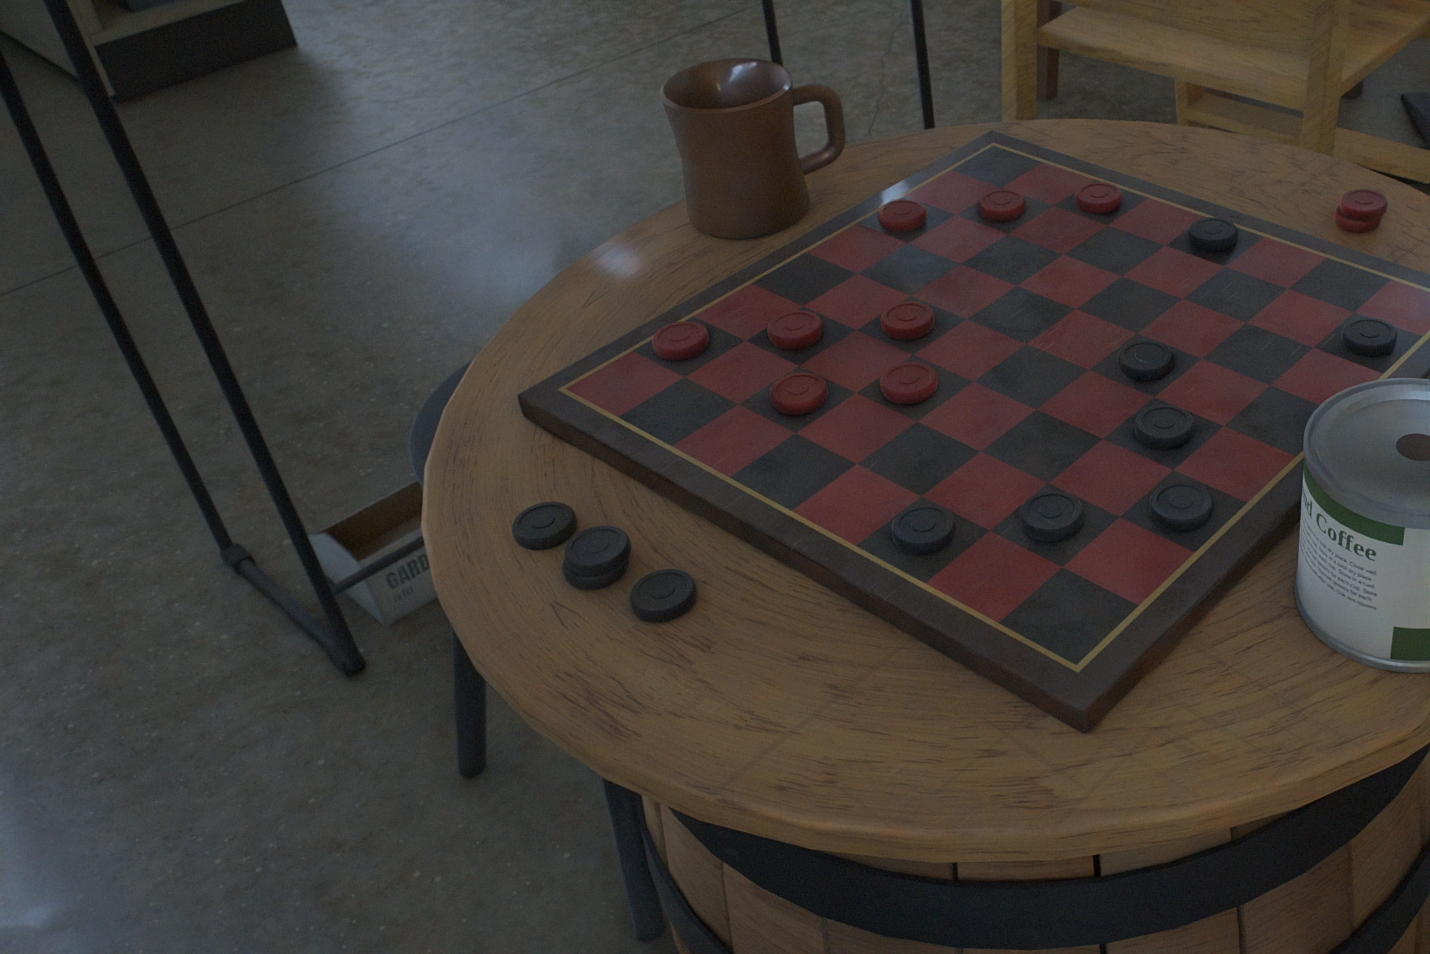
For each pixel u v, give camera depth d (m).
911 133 1.123
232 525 1.906
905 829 0.613
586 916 1.430
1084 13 1.827
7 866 1.492
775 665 0.687
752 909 0.824
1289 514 0.743
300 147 2.771
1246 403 0.813
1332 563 0.661
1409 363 0.839
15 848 1.510
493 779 1.566
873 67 2.999
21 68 3.098
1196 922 0.783
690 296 0.945
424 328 2.266
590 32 3.179
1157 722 0.654
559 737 0.667
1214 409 0.809
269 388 2.149
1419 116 2.681
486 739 1.561
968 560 0.717
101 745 1.616
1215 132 1.112
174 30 2.974
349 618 1.765
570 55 3.084
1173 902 0.765
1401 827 0.870
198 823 1.529
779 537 0.734
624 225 2.506
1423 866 0.901
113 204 2.610
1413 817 0.882
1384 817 0.846
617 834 1.361
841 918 0.779
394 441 2.040
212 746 1.612
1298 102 1.634
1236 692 0.667
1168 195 1.002
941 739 0.649
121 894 1.462
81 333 2.278
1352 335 0.850
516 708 0.687
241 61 3.090
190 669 1.704
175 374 2.183
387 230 2.512
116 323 1.652
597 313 0.932
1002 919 0.756
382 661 1.707
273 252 2.462
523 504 0.784
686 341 0.862
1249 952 0.810
